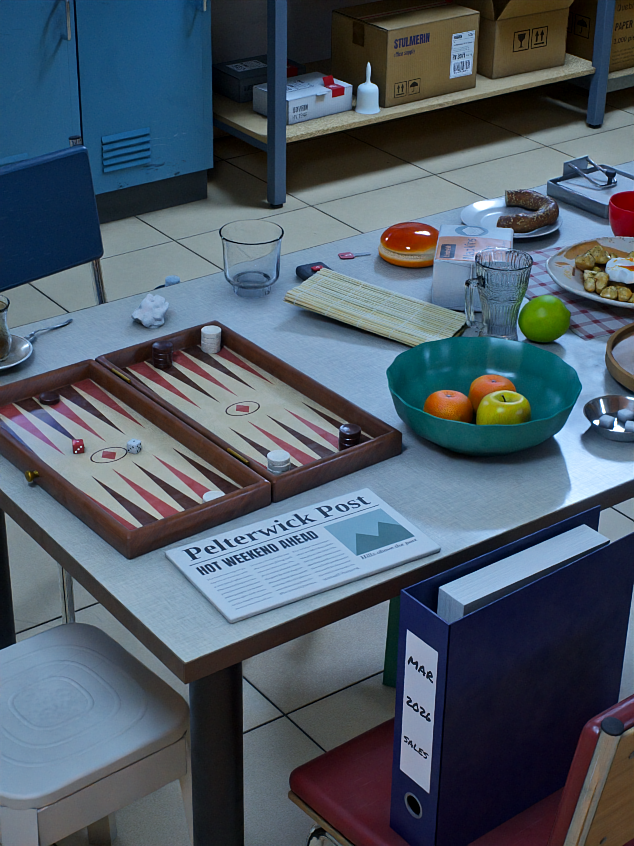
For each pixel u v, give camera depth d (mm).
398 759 1792
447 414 2060
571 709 1854
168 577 1809
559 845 1571
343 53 5012
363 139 5282
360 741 1975
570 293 2477
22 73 4257
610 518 3323
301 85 4862
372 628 2986
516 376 2173
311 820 2548
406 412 2024
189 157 4672
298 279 2508
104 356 2203
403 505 1947
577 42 5557
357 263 2565
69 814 2004
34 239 2761
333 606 1774
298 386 2173
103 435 2065
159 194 4710
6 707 2098
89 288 4254
